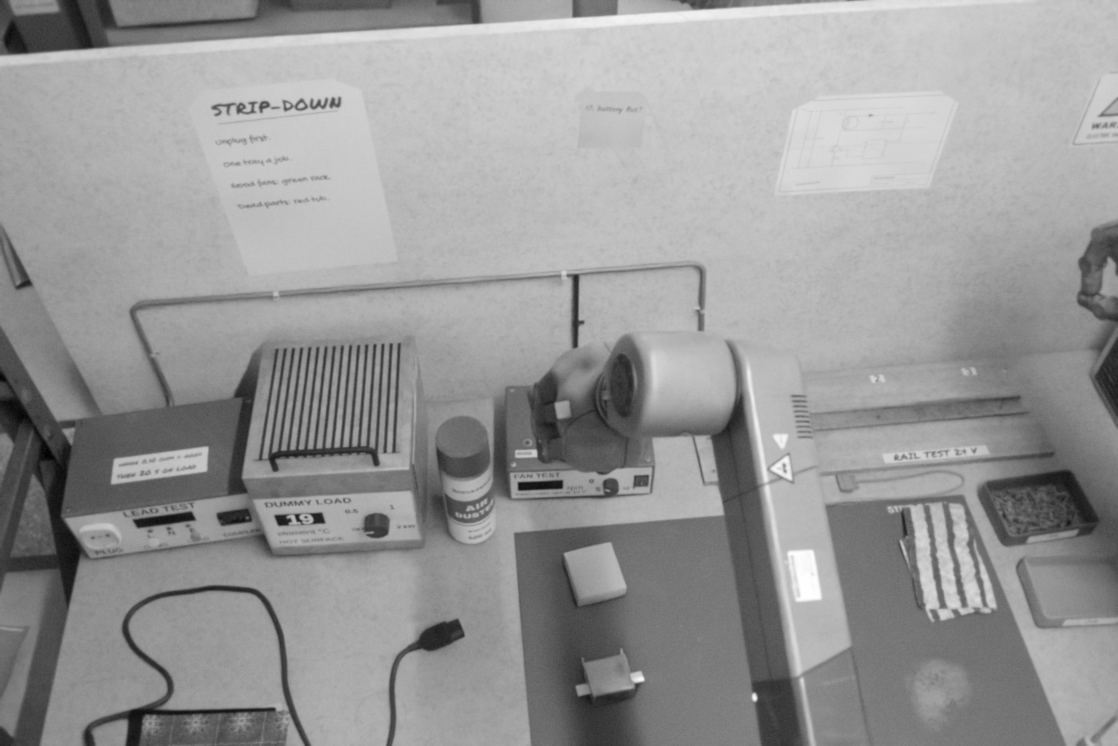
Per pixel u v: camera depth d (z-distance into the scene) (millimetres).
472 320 1425
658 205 1301
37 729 1482
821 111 1216
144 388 1468
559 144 1216
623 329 1467
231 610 1327
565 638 1293
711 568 1355
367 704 1243
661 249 1358
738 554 766
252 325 1393
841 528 1392
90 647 1295
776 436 749
